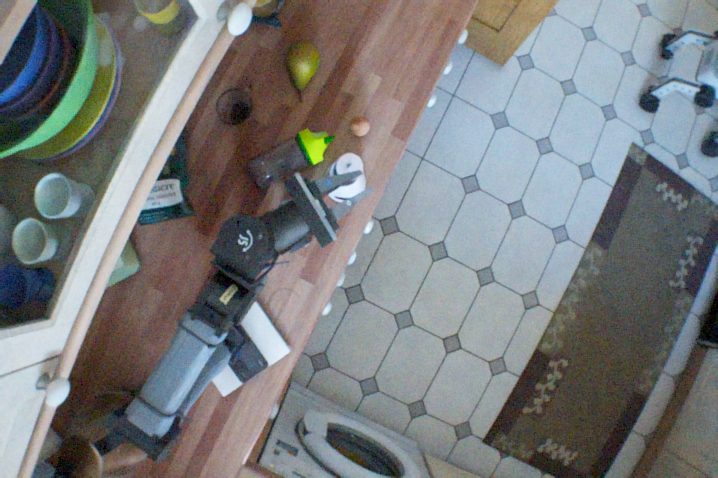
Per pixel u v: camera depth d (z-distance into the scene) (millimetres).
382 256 1933
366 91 1042
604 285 1920
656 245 1928
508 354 1913
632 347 1906
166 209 952
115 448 783
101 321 1017
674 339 1907
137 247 1025
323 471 1220
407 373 1910
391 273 1930
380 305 1924
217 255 534
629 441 1892
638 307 1915
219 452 1004
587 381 1900
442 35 1048
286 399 1654
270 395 1010
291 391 1765
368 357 1914
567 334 1910
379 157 1035
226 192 1031
